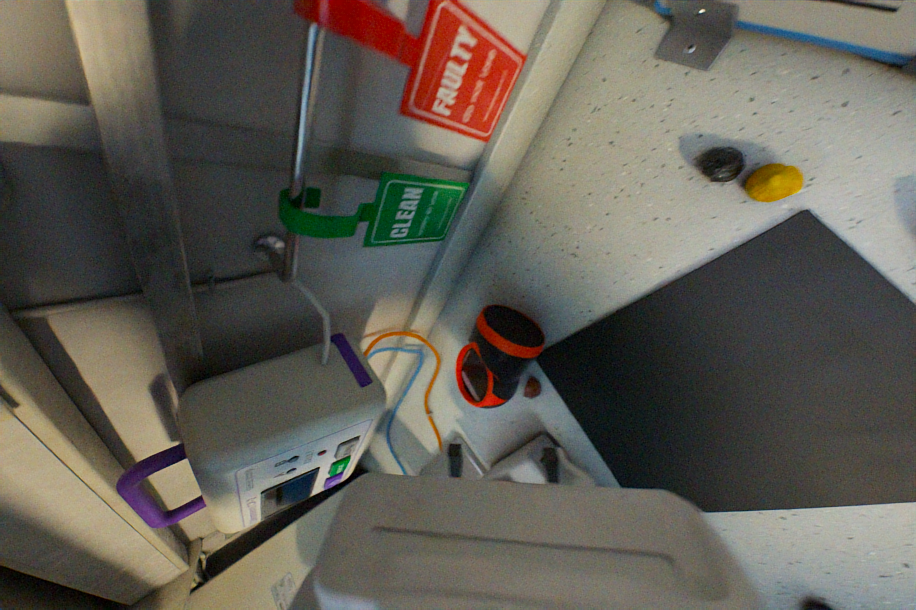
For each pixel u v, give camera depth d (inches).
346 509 6.26
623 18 10.89
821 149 8.12
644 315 12.05
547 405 16.33
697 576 4.34
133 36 4.38
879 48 6.52
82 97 5.16
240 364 12.65
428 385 24.17
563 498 6.10
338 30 4.81
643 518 5.47
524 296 16.22
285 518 35.36
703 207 10.26
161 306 7.55
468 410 21.15
